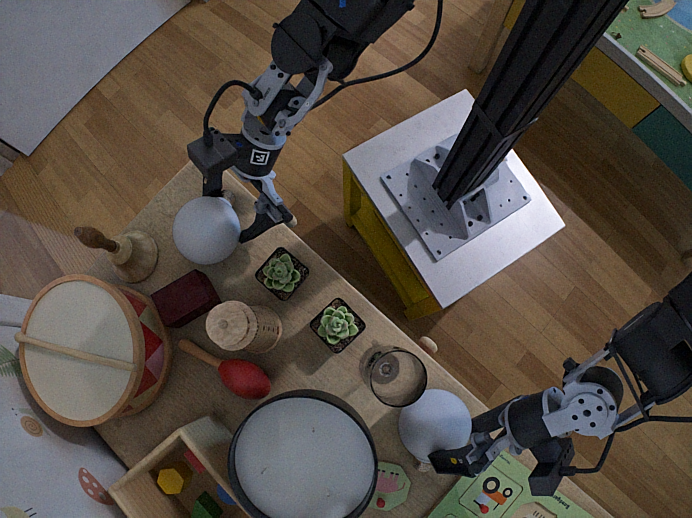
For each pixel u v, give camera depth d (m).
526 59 0.387
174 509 0.504
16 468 0.376
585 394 0.358
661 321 0.316
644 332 0.323
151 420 0.562
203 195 0.596
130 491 0.453
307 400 0.452
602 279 1.276
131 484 0.467
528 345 1.235
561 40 0.329
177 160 1.346
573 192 1.333
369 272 1.276
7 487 0.346
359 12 0.365
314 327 0.550
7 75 1.051
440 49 1.437
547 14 0.325
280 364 0.581
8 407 0.441
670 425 1.176
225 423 0.564
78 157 1.351
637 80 0.940
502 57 0.419
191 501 0.532
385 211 0.821
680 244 1.302
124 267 0.569
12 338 0.564
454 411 0.489
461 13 1.475
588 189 1.337
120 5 1.229
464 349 1.232
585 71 1.058
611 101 1.066
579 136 1.376
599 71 1.019
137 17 1.332
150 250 0.599
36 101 1.217
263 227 0.540
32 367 0.471
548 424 0.386
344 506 0.429
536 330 1.244
